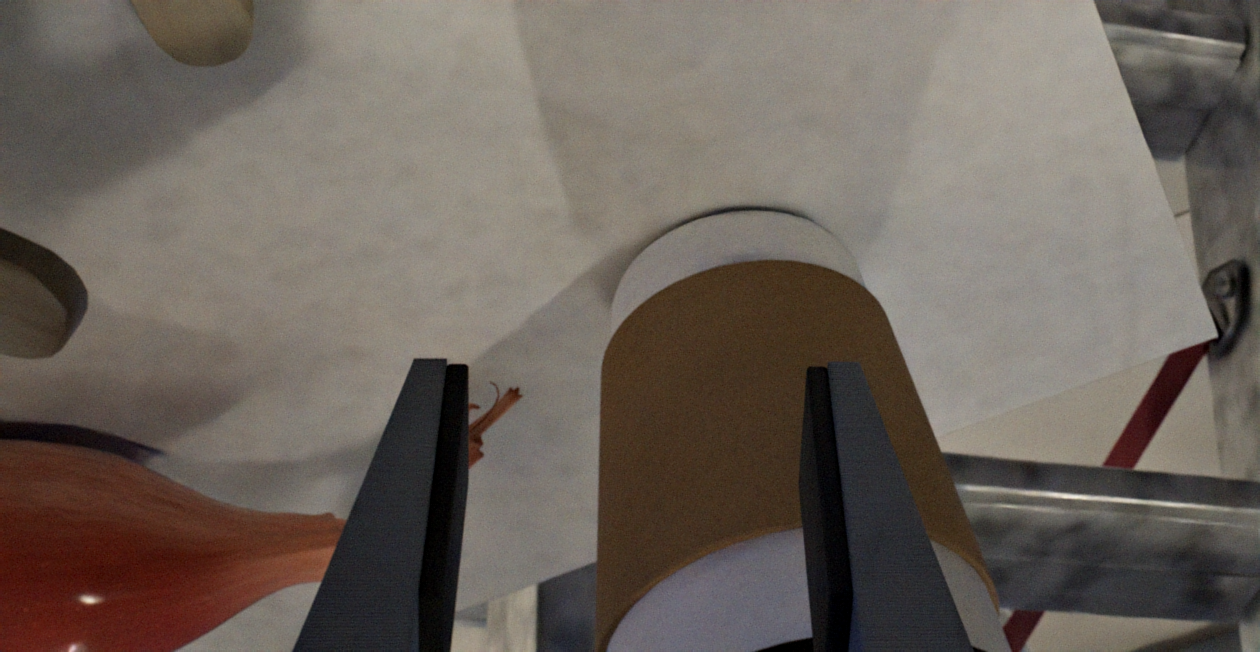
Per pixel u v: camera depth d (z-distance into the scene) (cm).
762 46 38.7
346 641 19.1
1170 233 43.5
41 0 35.7
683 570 35.2
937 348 44.5
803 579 34.3
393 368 42.3
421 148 38.9
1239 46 131.2
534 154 39.4
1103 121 41.2
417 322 41.6
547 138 39.3
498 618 108.3
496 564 46.5
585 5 37.5
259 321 40.9
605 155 39.7
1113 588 120.6
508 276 41.2
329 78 37.6
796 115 39.9
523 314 41.9
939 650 19.5
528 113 38.8
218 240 39.5
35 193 38.1
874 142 40.6
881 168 41.1
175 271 39.8
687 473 36.3
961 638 19.6
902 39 39.2
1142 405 136.4
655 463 36.9
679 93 39.1
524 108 38.7
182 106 37.5
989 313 44.1
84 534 39.1
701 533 35.3
